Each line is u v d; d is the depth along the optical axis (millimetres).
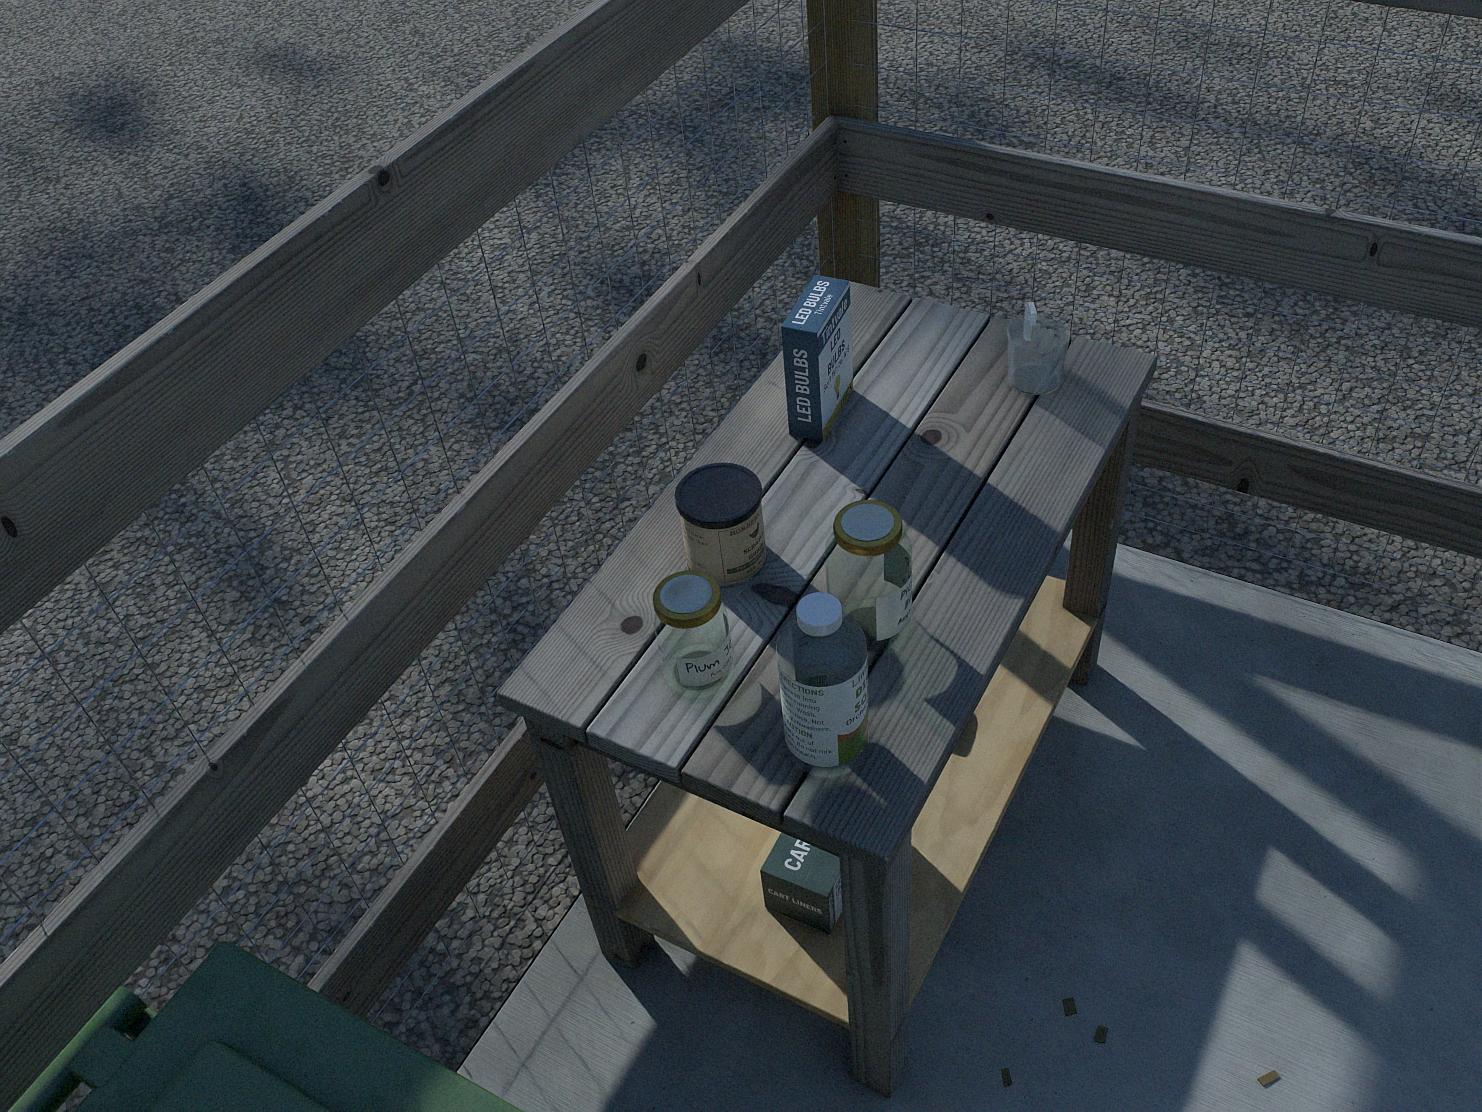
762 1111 1812
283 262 1257
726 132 3742
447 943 2034
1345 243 1937
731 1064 1862
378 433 2922
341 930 2064
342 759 2299
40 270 3533
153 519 2784
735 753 1428
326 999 986
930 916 1800
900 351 1896
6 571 1093
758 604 1577
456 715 2347
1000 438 1748
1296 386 2778
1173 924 1954
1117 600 2404
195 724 2381
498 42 4289
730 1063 1863
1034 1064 1826
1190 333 2932
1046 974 1916
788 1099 1821
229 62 4360
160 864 1355
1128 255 3161
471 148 1443
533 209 3535
